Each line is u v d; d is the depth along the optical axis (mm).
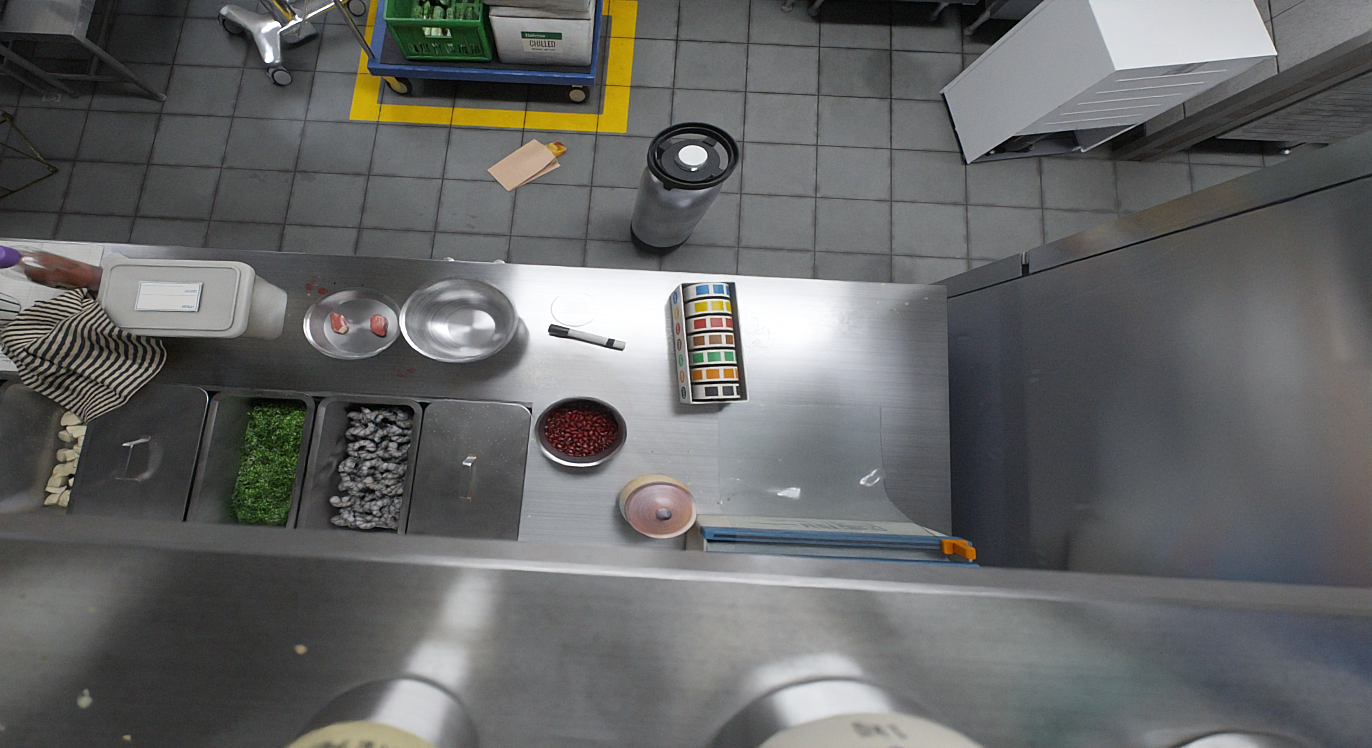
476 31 1414
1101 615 161
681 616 161
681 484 601
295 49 1740
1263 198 420
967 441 710
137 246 716
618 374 686
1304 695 158
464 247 1626
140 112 1703
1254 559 401
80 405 704
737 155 1094
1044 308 609
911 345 692
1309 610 163
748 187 1657
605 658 160
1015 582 175
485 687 158
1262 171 422
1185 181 1658
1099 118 1433
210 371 688
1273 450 396
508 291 705
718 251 1623
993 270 698
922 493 661
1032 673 159
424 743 133
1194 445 448
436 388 683
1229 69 1243
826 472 665
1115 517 507
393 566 164
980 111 1567
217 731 156
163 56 1736
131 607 162
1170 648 160
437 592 163
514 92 1713
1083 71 1259
